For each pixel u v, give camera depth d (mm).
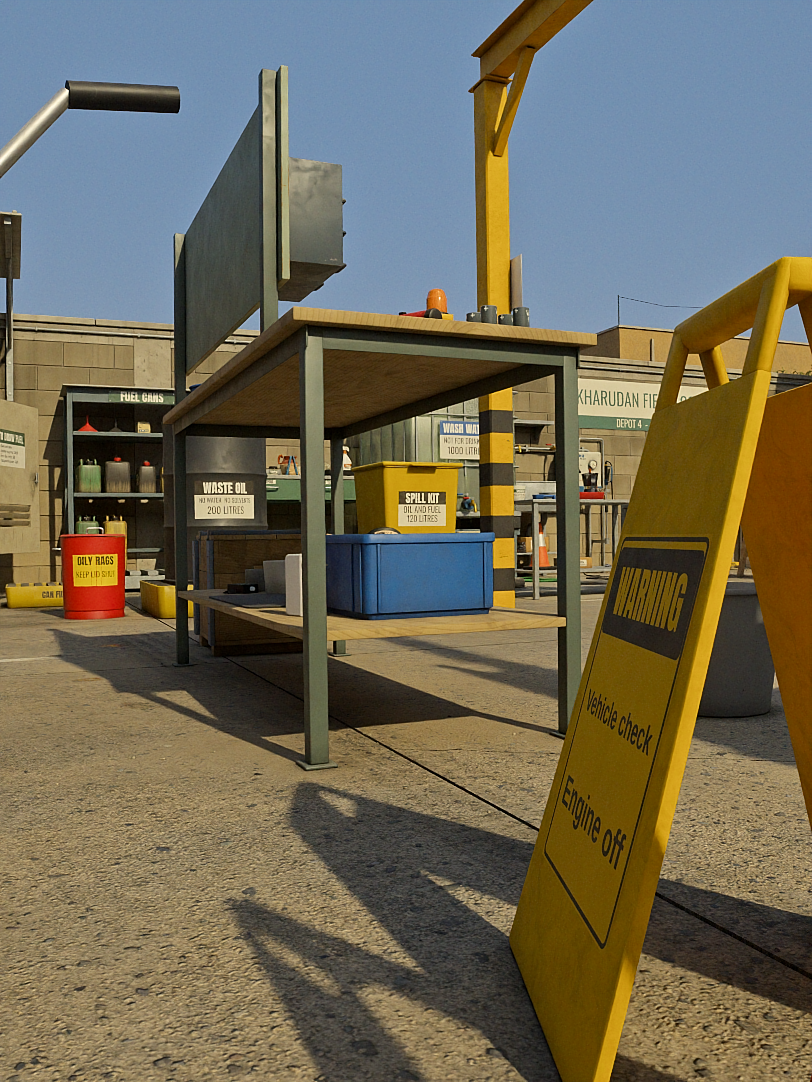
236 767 1606
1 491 5881
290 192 1817
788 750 1662
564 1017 682
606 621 839
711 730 1847
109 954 876
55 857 1149
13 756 1694
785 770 1523
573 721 863
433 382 2209
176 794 1437
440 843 1195
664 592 706
